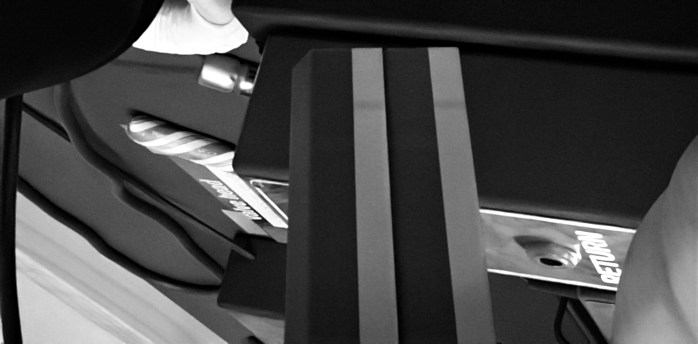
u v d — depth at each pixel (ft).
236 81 2.080
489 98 1.564
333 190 0.489
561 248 1.578
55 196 2.961
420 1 1.611
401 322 0.441
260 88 1.650
